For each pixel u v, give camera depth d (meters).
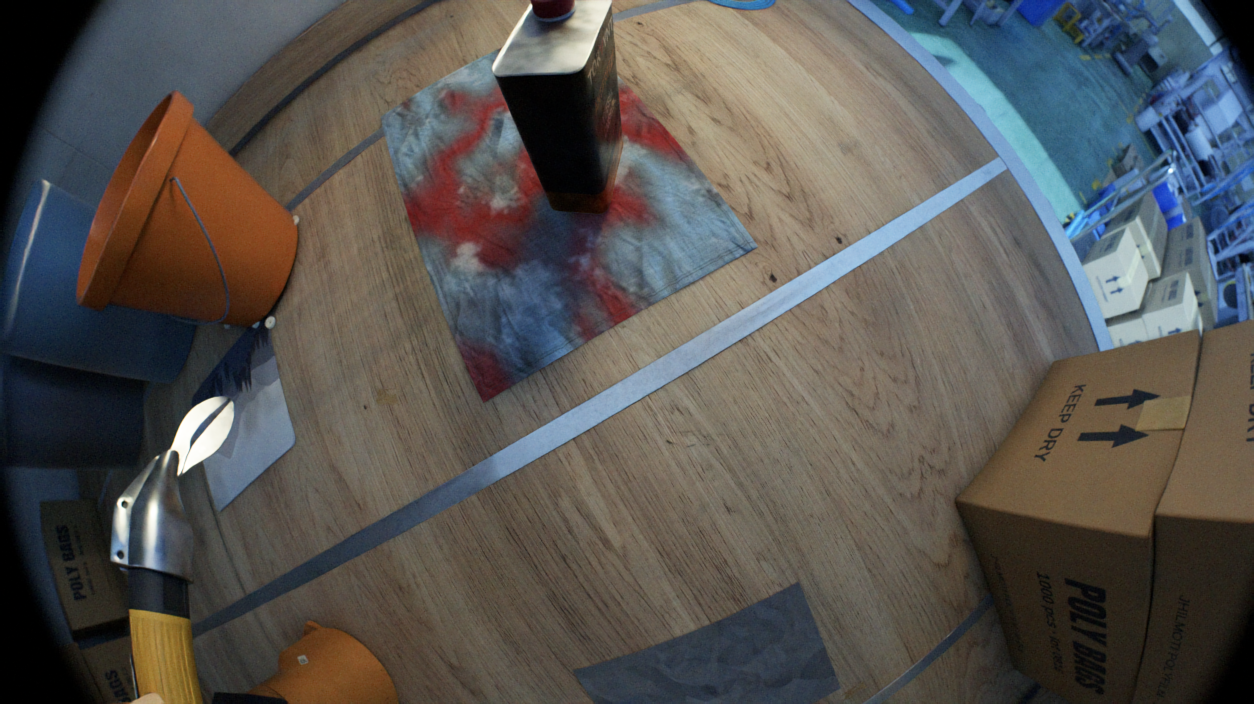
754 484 0.347
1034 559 0.226
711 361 0.365
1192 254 0.612
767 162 0.401
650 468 0.349
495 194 0.391
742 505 0.343
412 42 0.450
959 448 0.350
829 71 0.433
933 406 0.358
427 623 0.317
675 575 0.332
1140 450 0.146
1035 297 0.382
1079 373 0.296
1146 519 0.104
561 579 0.331
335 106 0.430
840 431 0.354
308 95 0.441
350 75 0.443
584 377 0.362
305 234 0.390
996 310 0.377
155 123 0.145
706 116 0.411
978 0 1.546
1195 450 0.083
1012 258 0.390
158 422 0.339
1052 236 0.397
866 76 0.435
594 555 0.335
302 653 0.242
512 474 0.347
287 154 0.417
